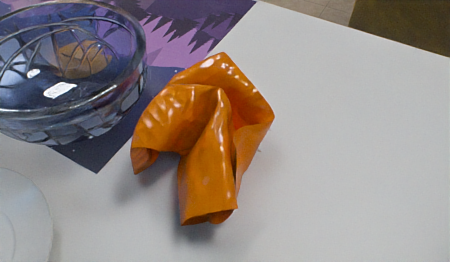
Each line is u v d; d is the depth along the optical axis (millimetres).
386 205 342
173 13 550
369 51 498
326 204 341
